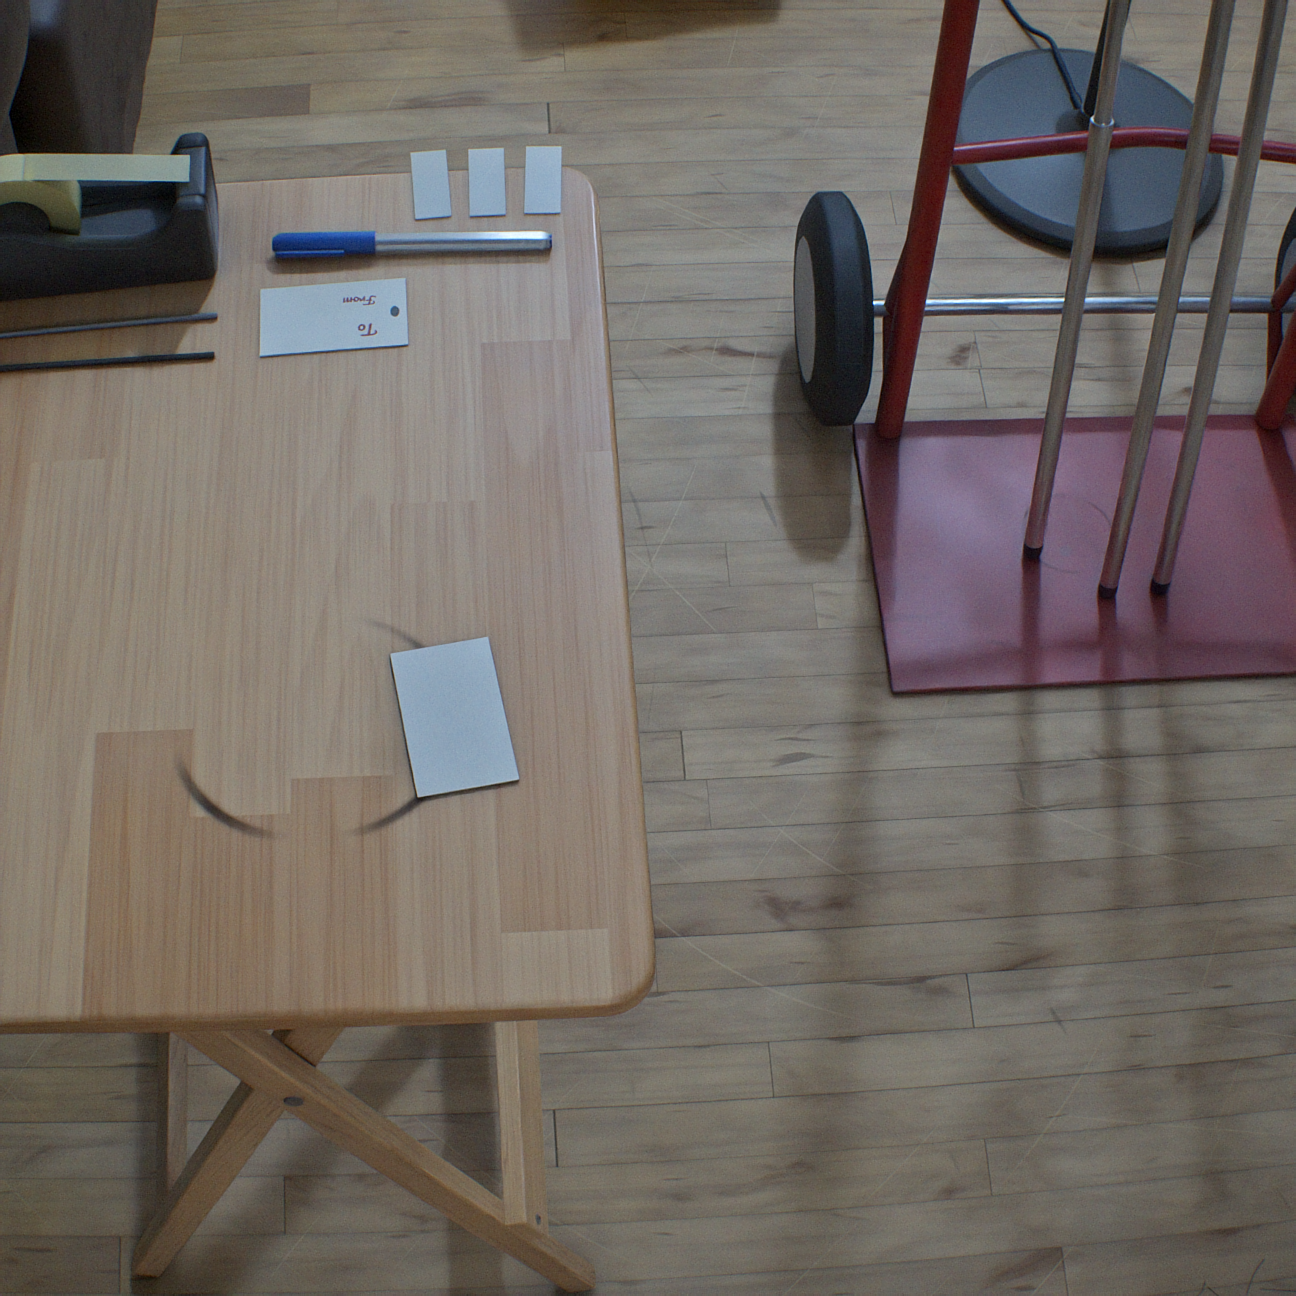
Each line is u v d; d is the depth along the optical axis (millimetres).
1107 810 1731
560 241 1149
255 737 987
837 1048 1621
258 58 2173
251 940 933
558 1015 928
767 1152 1576
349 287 1128
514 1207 1382
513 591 1031
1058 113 2111
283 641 1014
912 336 1794
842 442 1920
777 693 1783
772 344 1978
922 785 1741
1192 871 1703
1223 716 1780
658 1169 1567
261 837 960
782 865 1701
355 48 2181
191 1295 1505
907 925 1675
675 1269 1527
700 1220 1547
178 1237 1432
